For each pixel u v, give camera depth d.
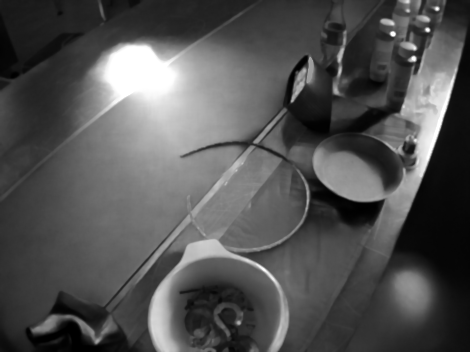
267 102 0.750
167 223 0.565
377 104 0.739
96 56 0.929
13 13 3.349
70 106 0.785
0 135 0.737
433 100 0.745
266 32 0.954
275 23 0.990
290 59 0.858
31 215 0.583
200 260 0.458
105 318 0.447
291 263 0.512
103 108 0.771
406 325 1.175
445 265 1.315
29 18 3.173
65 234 0.556
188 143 0.681
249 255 0.524
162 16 1.066
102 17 2.956
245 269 0.462
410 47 0.635
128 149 0.678
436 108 0.727
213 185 0.616
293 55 0.870
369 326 1.187
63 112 0.773
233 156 0.653
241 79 0.809
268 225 0.557
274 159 0.647
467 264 1.306
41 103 0.804
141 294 0.489
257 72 0.825
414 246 1.384
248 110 0.736
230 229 0.555
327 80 0.702
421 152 0.643
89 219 0.575
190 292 0.473
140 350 0.435
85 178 0.635
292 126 0.702
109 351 0.428
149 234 0.553
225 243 0.539
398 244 1.397
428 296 1.238
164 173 0.634
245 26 0.983
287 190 0.599
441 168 1.649
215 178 0.621
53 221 0.574
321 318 0.455
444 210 1.488
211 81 0.809
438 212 1.483
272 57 0.867
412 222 1.460
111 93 0.806
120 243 0.543
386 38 0.713
